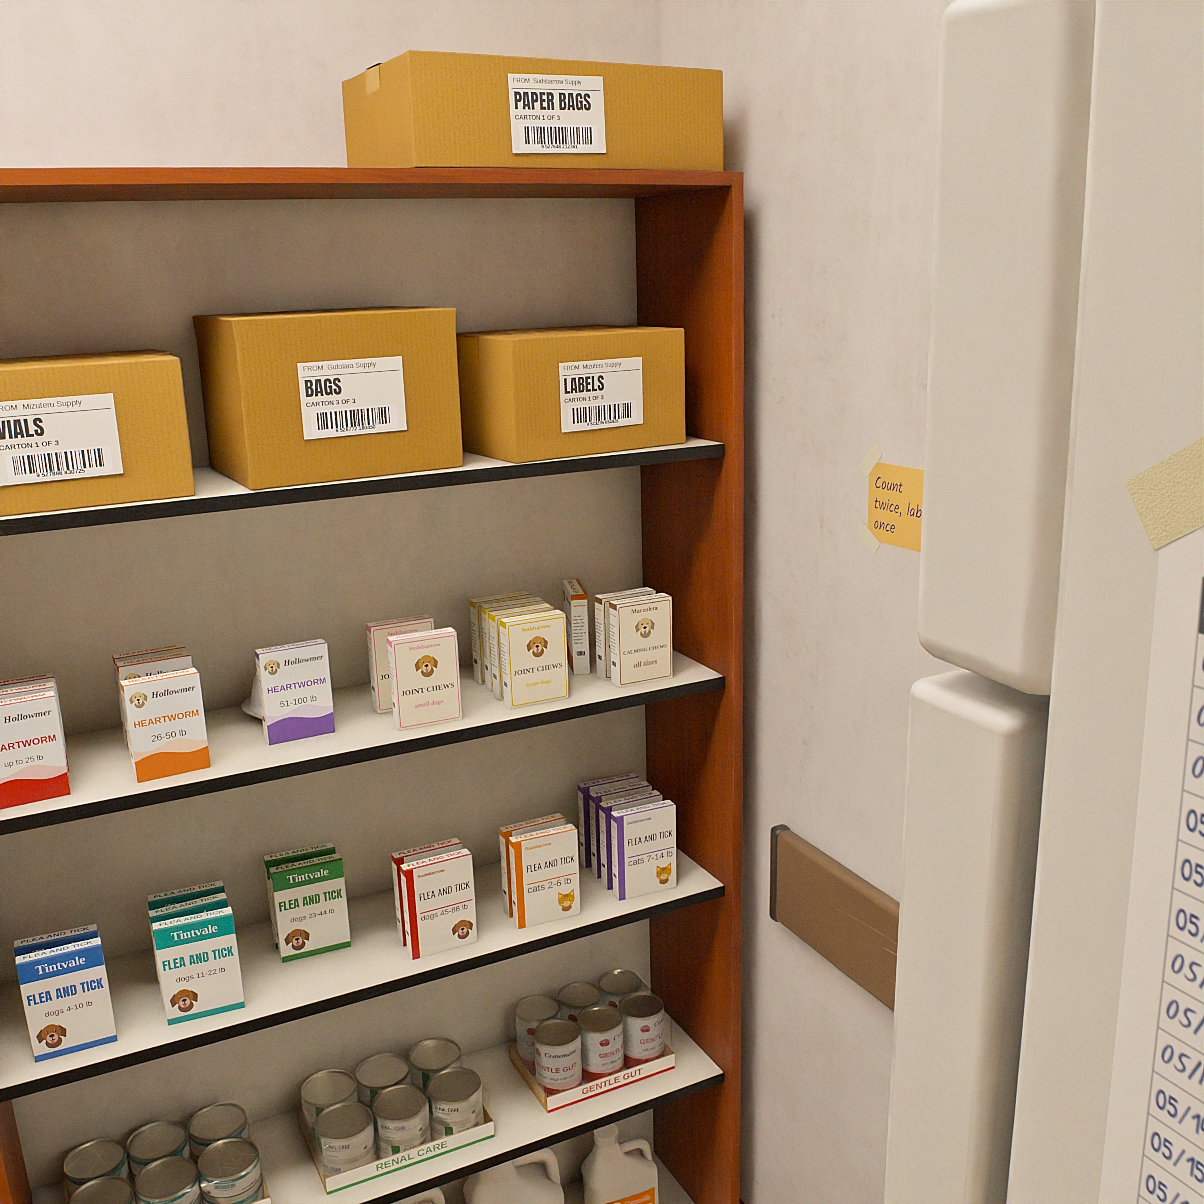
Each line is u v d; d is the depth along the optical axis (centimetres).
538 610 169.6
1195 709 24.8
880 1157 169.5
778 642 174.3
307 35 156.2
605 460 160.6
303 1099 179.9
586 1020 193.0
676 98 153.5
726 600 174.4
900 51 134.2
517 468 155.1
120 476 135.1
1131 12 23.7
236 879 176.8
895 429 144.8
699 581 180.6
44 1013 146.5
